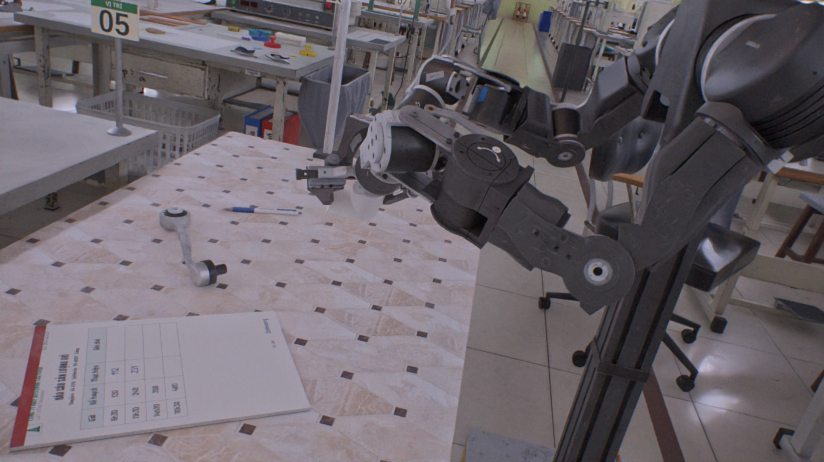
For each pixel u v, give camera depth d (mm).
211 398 700
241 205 1224
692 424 2007
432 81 861
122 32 1209
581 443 835
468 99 6577
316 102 2285
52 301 827
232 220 1153
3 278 856
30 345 739
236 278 962
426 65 870
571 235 520
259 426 680
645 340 765
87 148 1190
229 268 987
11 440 599
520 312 2497
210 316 847
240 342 805
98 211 1094
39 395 660
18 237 2370
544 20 18045
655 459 1820
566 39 12182
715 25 597
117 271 923
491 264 2871
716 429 2004
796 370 2445
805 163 2401
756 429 2040
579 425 814
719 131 497
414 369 824
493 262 2895
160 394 692
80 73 4814
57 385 678
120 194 1175
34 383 674
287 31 3739
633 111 855
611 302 512
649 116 747
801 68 461
